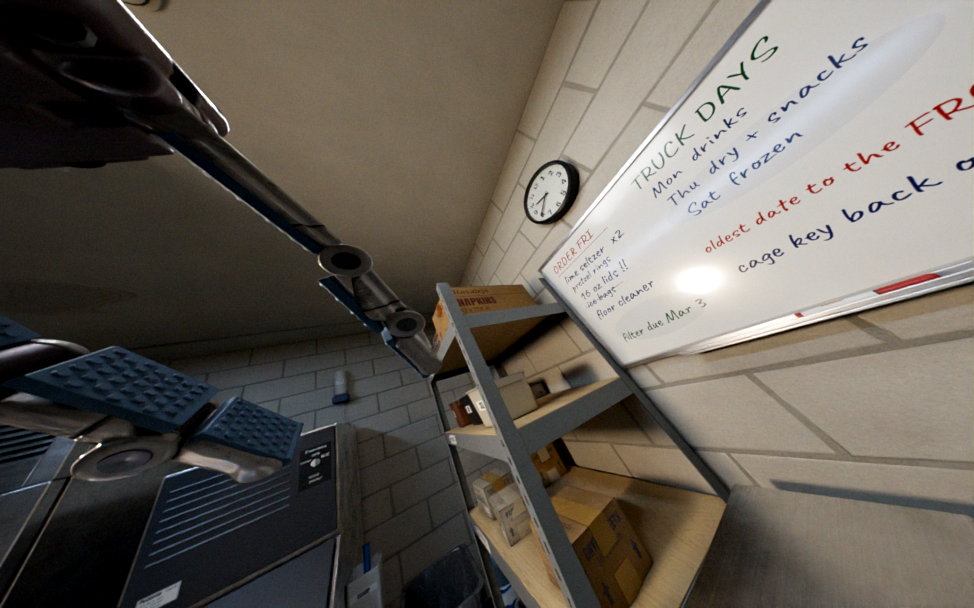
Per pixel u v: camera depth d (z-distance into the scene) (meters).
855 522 0.292
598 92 0.620
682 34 0.453
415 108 0.772
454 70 0.720
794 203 0.362
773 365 0.423
